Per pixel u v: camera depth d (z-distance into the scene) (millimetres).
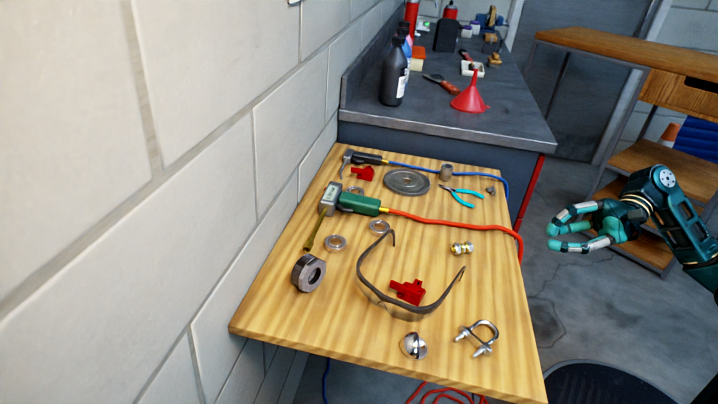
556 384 1220
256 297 712
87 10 296
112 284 373
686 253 819
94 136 323
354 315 695
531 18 2687
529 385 610
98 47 311
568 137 3020
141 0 346
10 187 262
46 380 318
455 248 843
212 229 552
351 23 1213
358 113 1217
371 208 925
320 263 725
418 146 1239
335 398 1383
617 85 2777
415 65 1641
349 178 1080
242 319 670
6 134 253
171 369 511
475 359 641
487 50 1990
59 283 314
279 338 647
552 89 2878
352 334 662
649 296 1922
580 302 1854
